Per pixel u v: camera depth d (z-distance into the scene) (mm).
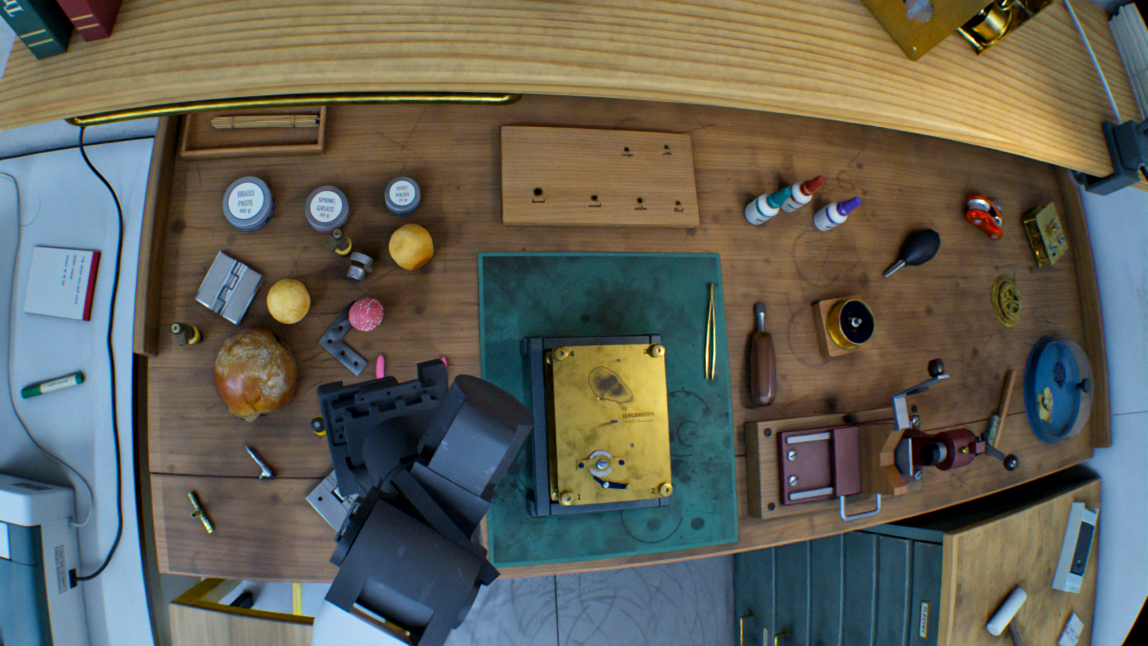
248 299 720
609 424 677
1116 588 835
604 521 759
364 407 470
